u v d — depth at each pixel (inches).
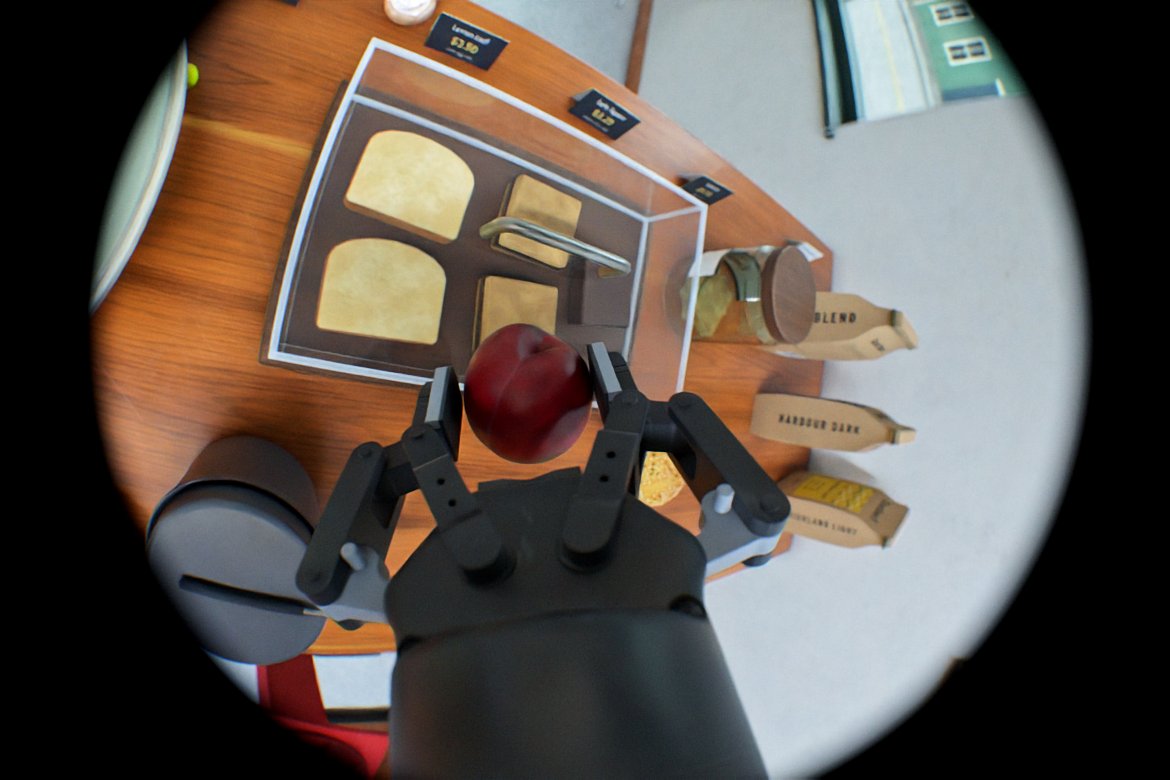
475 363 6.78
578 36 60.37
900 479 26.04
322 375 11.41
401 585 3.54
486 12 14.51
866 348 19.97
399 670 2.35
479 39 13.20
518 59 15.57
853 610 25.64
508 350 6.61
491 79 14.93
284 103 10.51
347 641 11.76
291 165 10.94
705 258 19.36
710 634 2.79
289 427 11.23
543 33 56.48
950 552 21.25
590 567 3.67
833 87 36.41
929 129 27.41
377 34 12.06
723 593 35.41
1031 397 19.11
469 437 14.98
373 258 11.49
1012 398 20.34
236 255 10.11
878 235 30.96
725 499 4.24
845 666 24.18
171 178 8.48
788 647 28.68
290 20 10.03
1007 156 21.58
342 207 11.49
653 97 59.59
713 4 52.18
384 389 13.14
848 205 33.55
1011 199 21.50
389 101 12.06
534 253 14.33
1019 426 19.49
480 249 14.35
